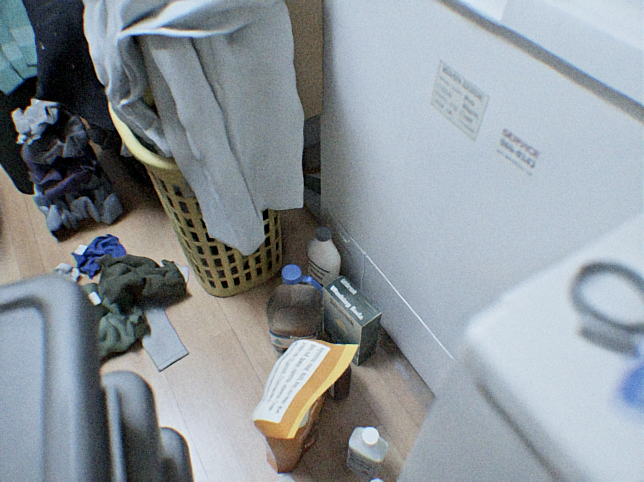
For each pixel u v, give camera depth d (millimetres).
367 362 1216
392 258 1033
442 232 824
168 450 626
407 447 1084
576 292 241
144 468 449
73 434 298
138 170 1546
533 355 228
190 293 1351
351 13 798
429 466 390
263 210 1143
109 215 1476
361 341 1110
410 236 926
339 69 906
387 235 1010
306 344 970
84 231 1500
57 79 1102
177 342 1249
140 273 1260
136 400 491
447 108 685
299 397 874
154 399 515
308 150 1614
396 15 701
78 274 1375
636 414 211
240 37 747
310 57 888
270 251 1348
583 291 252
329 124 1038
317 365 931
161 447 483
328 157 1112
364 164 972
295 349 966
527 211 630
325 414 1132
